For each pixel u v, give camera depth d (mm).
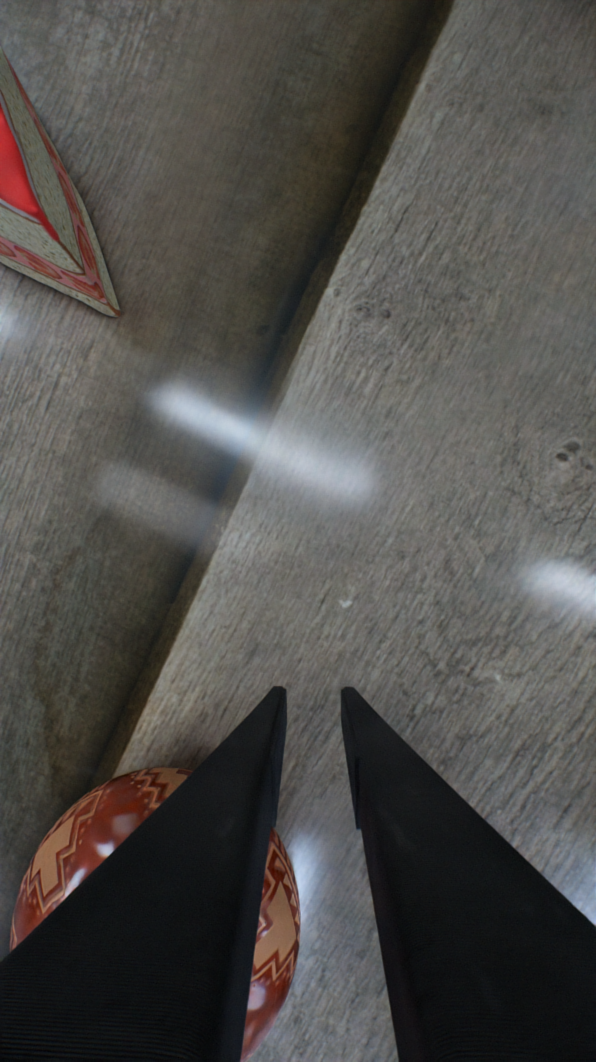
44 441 191
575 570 177
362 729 111
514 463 178
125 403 189
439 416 179
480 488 179
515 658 179
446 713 181
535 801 179
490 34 176
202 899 57
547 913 54
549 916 54
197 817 75
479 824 72
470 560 179
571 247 175
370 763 93
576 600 177
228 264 185
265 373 184
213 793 82
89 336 189
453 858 64
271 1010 132
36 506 192
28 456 192
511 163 176
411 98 178
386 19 179
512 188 176
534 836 179
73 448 190
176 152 186
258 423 185
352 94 180
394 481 181
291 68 182
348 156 181
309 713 185
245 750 100
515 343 177
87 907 56
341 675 184
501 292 177
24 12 189
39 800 194
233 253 184
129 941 51
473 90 177
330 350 182
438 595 180
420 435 180
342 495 183
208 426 186
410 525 181
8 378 192
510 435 178
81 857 133
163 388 187
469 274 178
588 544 176
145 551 189
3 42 190
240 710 187
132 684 190
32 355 191
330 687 184
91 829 137
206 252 185
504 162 176
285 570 185
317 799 185
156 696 189
